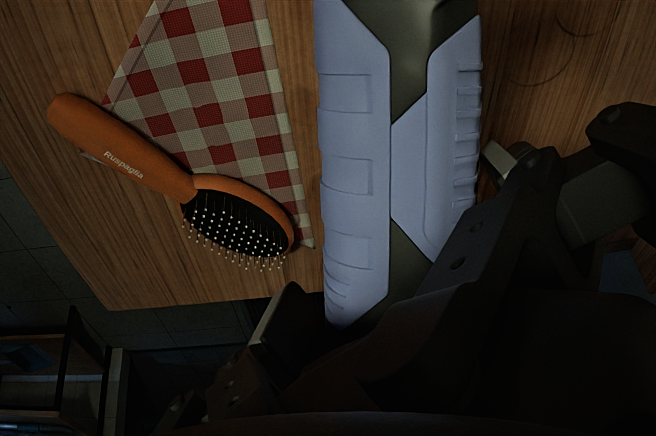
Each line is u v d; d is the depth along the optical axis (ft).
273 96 0.956
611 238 1.521
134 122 0.962
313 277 1.497
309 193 1.197
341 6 0.342
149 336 8.050
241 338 8.374
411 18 0.326
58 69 0.835
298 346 0.447
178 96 0.927
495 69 0.950
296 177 1.144
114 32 0.798
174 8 0.779
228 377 0.308
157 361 8.890
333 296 0.442
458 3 0.324
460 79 0.340
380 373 0.168
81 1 0.737
